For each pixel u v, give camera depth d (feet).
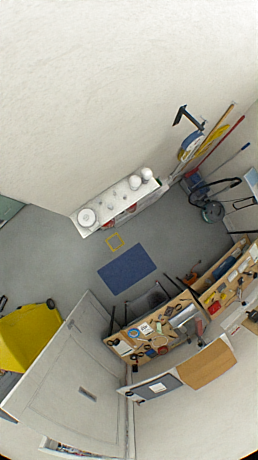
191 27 0.293
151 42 0.434
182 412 1.326
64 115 0.759
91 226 2.421
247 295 3.853
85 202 2.488
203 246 7.225
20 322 4.066
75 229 7.324
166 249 7.224
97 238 7.282
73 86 0.584
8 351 2.675
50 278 7.090
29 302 6.936
